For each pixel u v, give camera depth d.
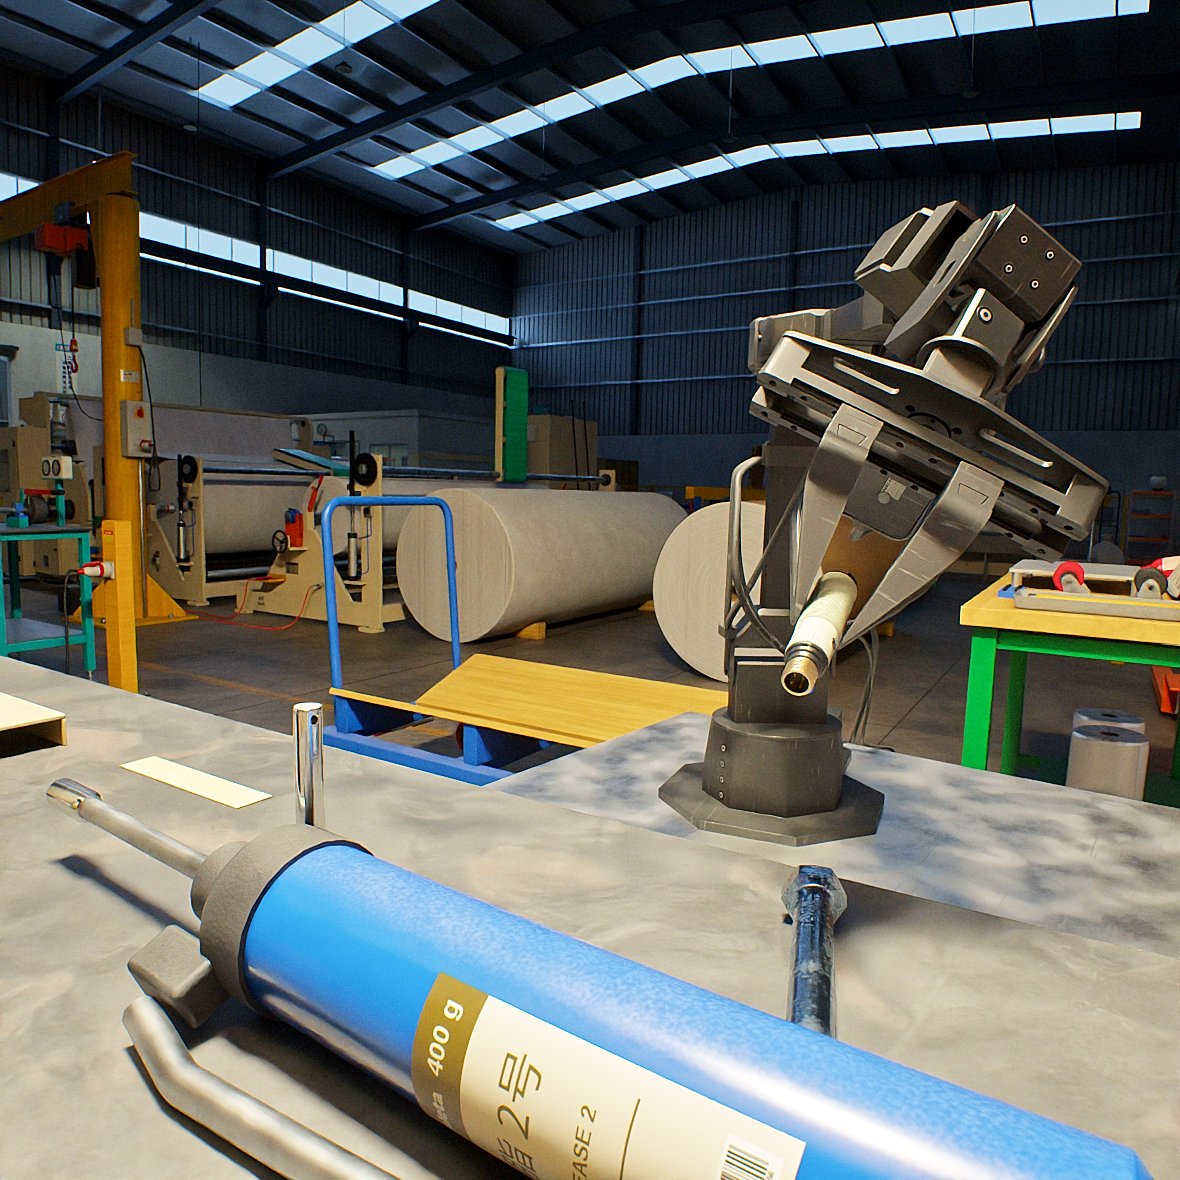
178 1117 0.230
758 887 0.382
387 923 0.237
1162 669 4.755
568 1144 0.184
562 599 5.950
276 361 25.449
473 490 5.535
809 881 0.344
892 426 0.350
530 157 25.077
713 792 0.795
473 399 33.141
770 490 0.764
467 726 2.392
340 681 2.750
